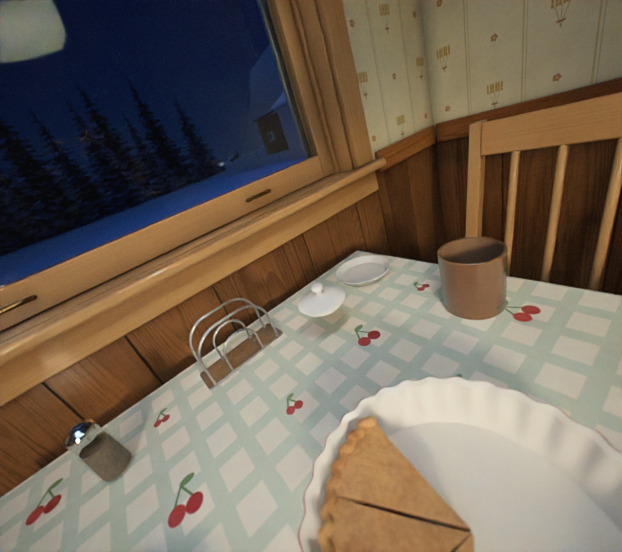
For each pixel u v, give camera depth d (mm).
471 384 260
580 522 191
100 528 298
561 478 213
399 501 208
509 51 698
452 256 416
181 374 487
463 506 216
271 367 430
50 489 362
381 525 199
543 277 599
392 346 390
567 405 260
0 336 433
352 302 513
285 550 233
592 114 459
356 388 349
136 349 520
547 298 377
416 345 378
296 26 648
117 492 328
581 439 205
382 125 786
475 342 353
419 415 280
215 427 365
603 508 192
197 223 600
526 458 230
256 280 639
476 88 787
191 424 382
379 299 495
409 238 966
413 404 282
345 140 718
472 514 211
